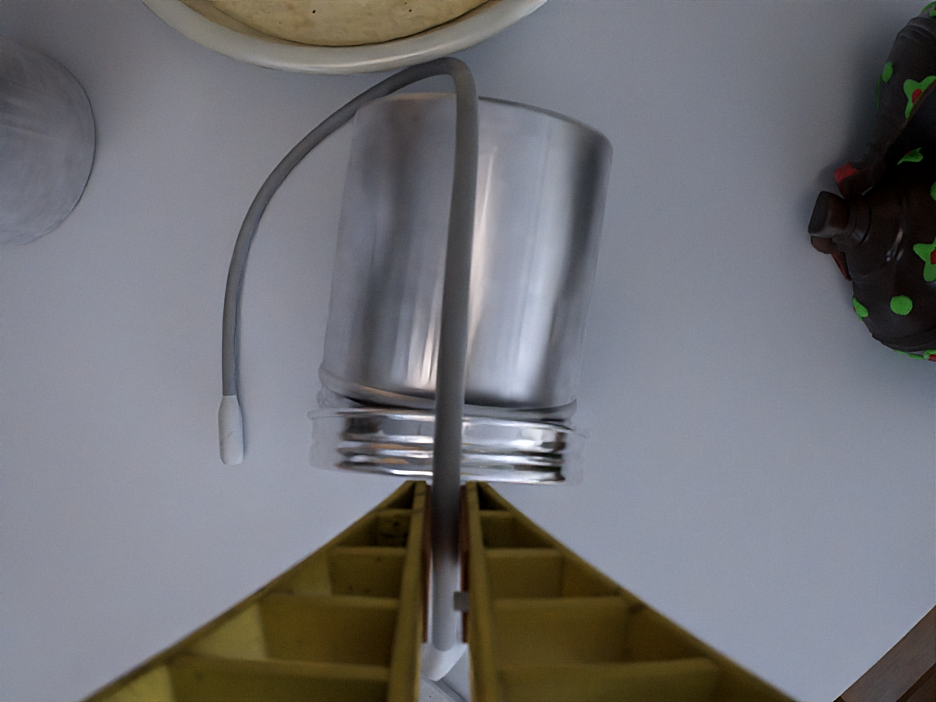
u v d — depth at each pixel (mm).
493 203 165
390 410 164
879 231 222
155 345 248
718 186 249
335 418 175
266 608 80
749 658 282
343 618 81
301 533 262
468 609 98
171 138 237
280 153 240
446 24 200
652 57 240
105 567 261
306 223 244
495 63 238
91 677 269
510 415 174
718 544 272
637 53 240
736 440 265
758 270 255
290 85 236
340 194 243
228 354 244
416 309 169
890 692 1308
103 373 249
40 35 226
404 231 169
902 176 221
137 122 235
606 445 262
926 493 274
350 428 170
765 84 243
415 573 89
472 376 170
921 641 1291
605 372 258
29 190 199
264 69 235
